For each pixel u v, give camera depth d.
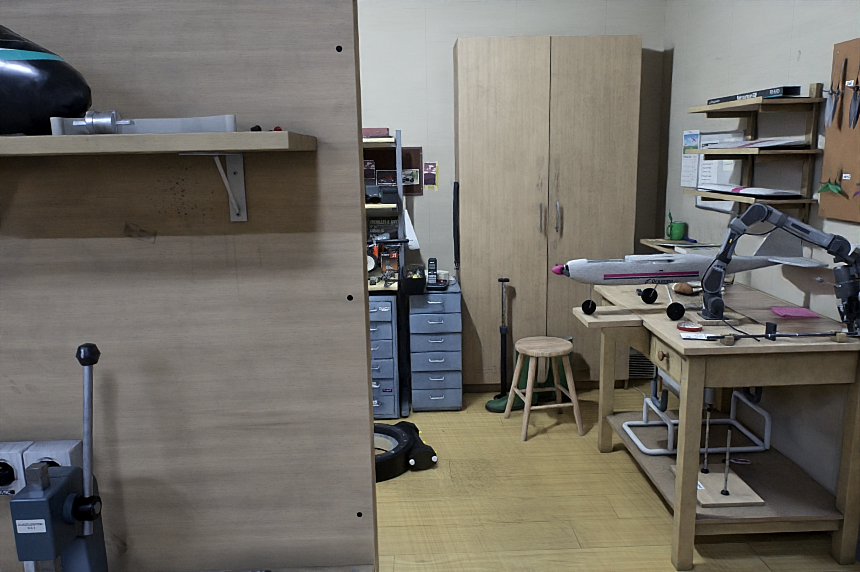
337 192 1.009
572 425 3.596
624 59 3.711
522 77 3.708
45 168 0.989
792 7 2.701
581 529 2.607
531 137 3.772
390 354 3.640
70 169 0.990
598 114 3.765
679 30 3.821
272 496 1.102
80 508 0.924
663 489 2.515
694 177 3.659
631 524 2.635
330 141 0.994
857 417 2.246
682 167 3.817
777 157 2.573
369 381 1.106
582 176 3.829
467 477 3.043
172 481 1.091
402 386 4.117
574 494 2.874
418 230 4.230
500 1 3.980
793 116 2.714
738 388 3.232
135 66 0.965
